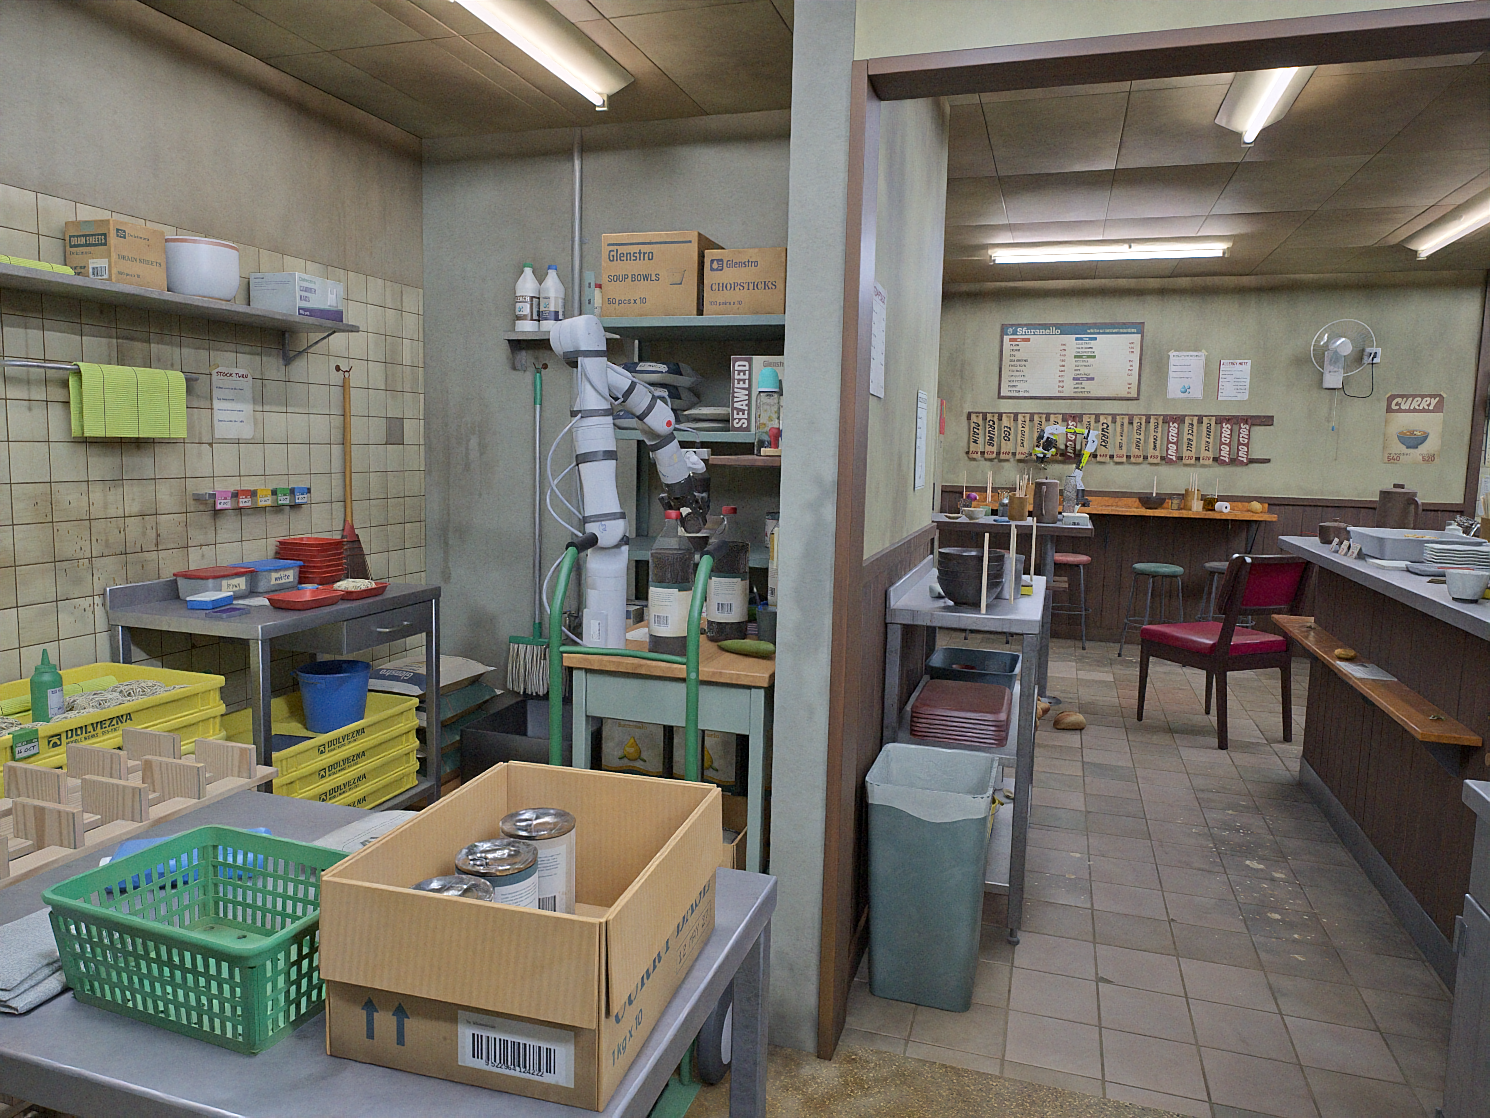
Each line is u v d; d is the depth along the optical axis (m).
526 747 3.359
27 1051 0.797
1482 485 5.951
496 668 3.779
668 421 2.397
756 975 1.133
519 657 3.778
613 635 2.243
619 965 0.743
